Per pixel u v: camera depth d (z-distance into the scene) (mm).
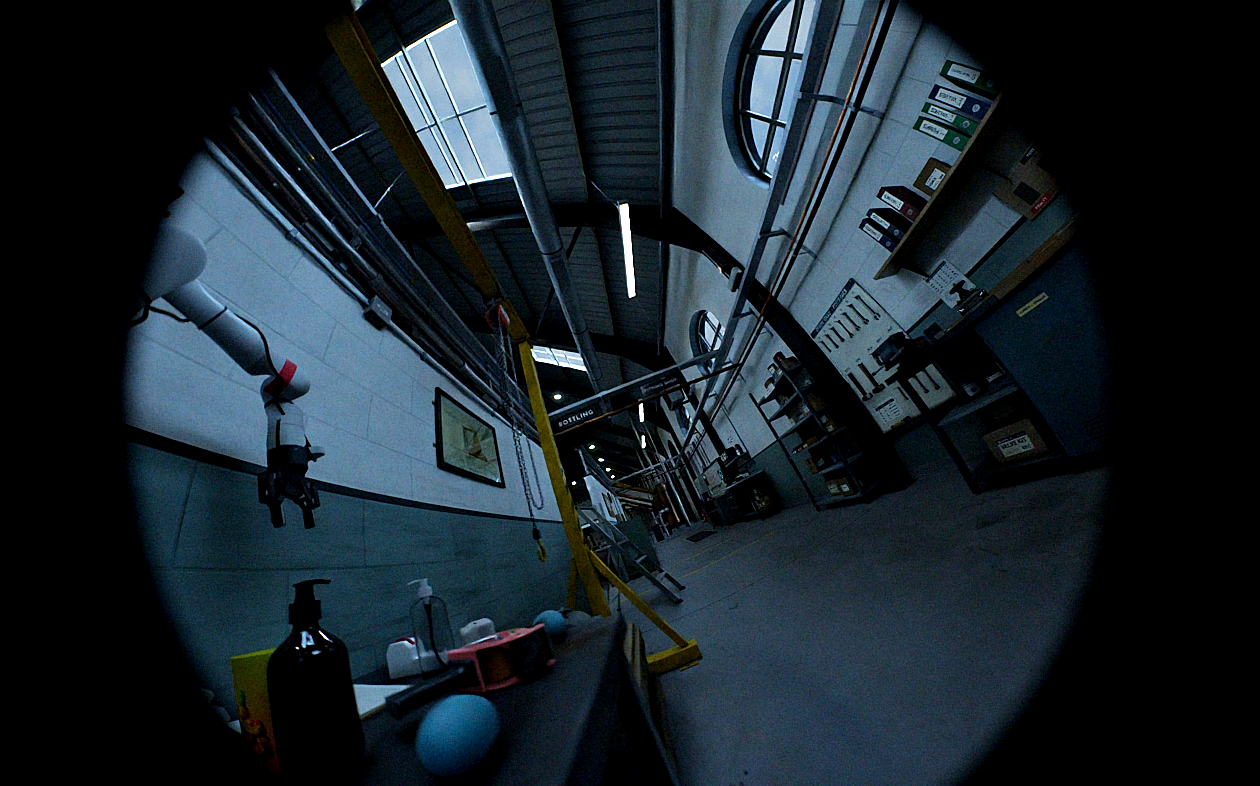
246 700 92
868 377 1945
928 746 241
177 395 236
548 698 215
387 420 895
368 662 444
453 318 1887
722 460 5897
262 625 273
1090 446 404
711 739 565
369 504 683
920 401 1184
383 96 549
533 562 1676
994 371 917
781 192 1826
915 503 1388
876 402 1974
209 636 181
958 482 1197
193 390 268
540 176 2791
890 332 1627
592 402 3943
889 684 440
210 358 309
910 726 304
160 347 207
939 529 941
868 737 341
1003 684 233
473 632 398
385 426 875
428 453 1091
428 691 209
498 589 1169
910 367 1147
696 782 429
